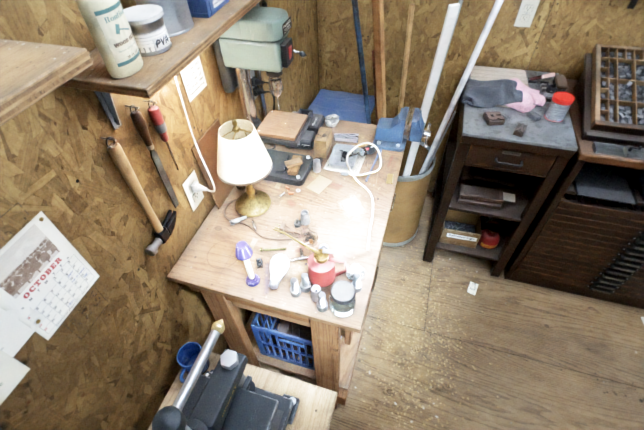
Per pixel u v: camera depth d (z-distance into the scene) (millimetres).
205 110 1122
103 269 854
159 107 926
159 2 690
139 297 998
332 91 2151
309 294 1027
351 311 949
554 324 1872
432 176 2451
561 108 1460
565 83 1635
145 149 907
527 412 1611
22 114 614
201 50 717
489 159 1555
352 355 1615
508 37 1735
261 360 1619
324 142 1369
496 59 1819
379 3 1191
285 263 1045
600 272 1809
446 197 1775
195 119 1082
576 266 1833
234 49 1040
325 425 1076
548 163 1486
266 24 950
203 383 1001
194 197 1145
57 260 730
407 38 1725
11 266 645
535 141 1432
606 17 1569
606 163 1399
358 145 1416
